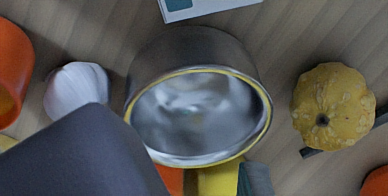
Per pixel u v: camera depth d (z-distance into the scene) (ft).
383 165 1.680
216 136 1.254
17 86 0.980
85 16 1.102
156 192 0.262
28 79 1.045
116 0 1.080
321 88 1.132
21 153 0.253
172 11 0.996
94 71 1.126
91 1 1.074
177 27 1.121
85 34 1.138
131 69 1.118
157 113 1.258
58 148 0.251
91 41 1.155
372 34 1.232
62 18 1.098
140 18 1.124
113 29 1.137
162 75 1.001
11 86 0.960
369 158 1.637
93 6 1.085
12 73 0.972
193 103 1.291
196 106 1.292
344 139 1.124
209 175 1.424
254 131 1.174
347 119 1.104
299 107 1.175
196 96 1.286
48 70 1.205
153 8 1.107
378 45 1.262
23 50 1.026
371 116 1.128
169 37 1.084
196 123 1.285
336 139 1.128
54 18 1.095
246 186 0.689
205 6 0.996
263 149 1.531
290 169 1.628
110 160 0.246
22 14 1.076
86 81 1.103
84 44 1.159
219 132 1.256
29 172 0.250
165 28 1.152
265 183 0.698
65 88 1.091
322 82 1.140
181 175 1.352
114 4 1.087
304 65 1.287
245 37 1.198
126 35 1.154
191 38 1.069
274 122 1.442
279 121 1.442
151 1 1.093
